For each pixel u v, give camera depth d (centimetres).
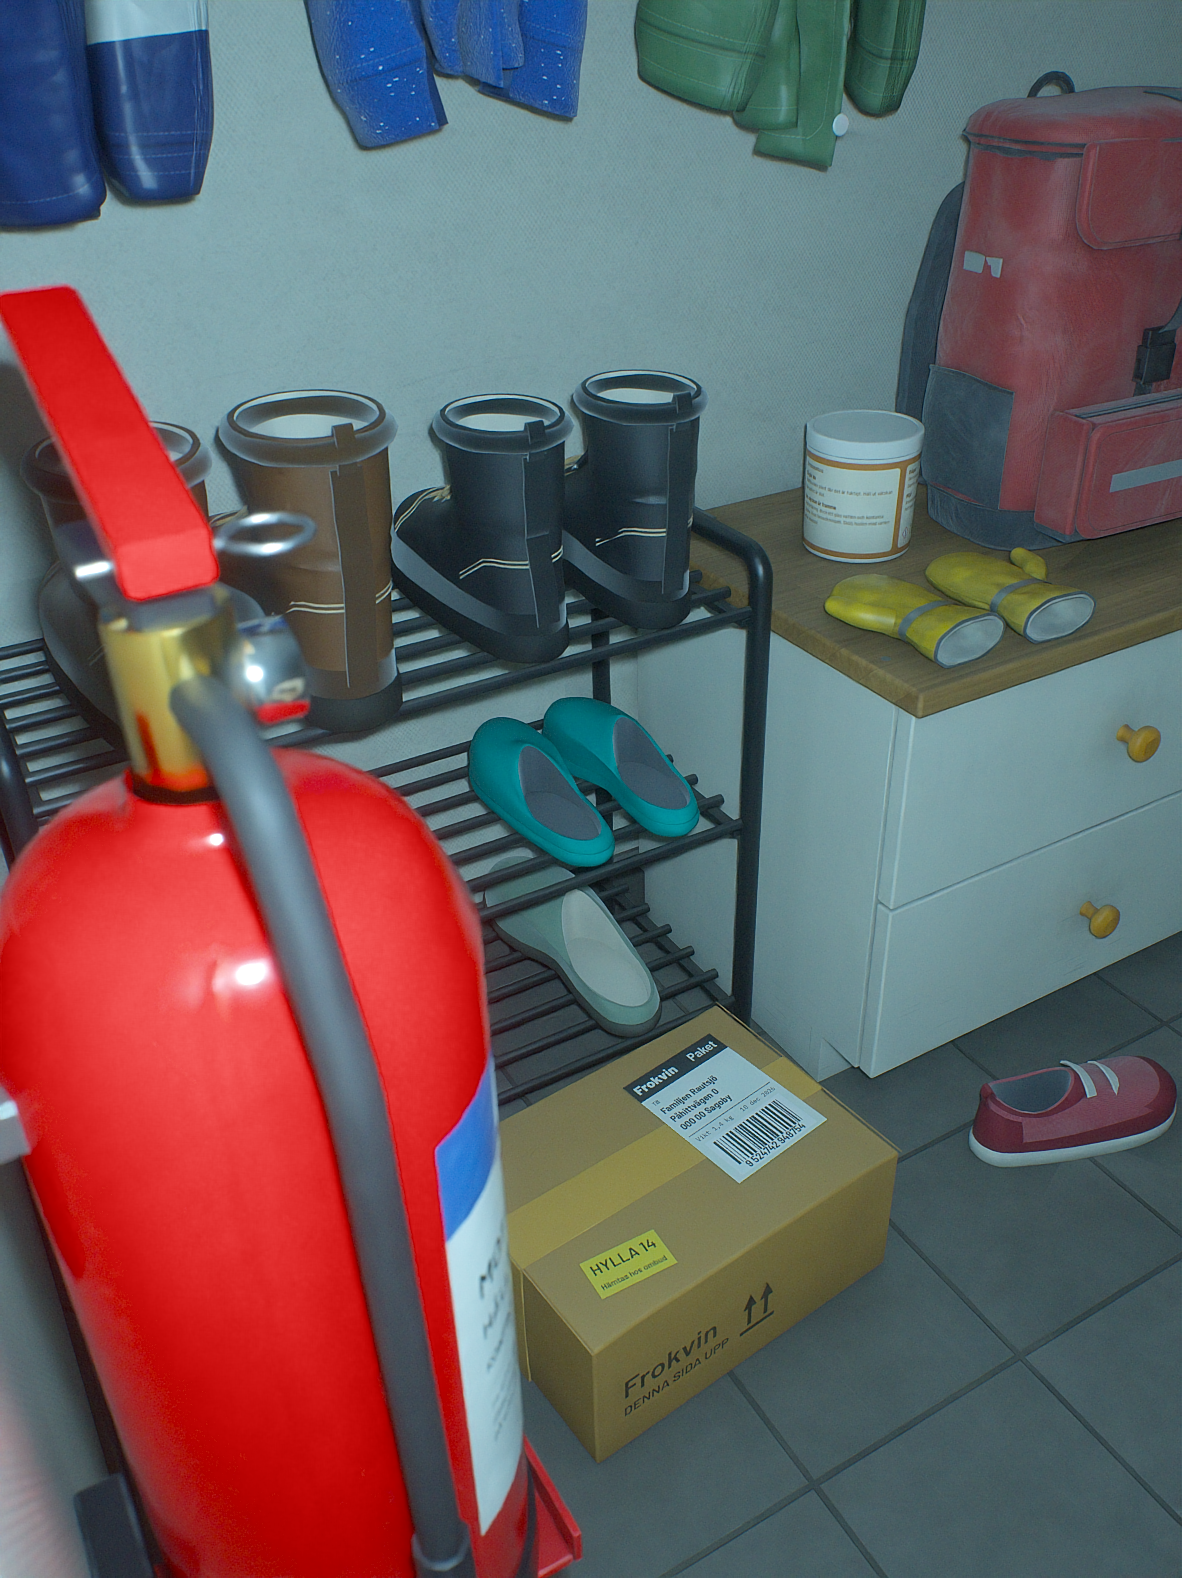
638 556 99.8
